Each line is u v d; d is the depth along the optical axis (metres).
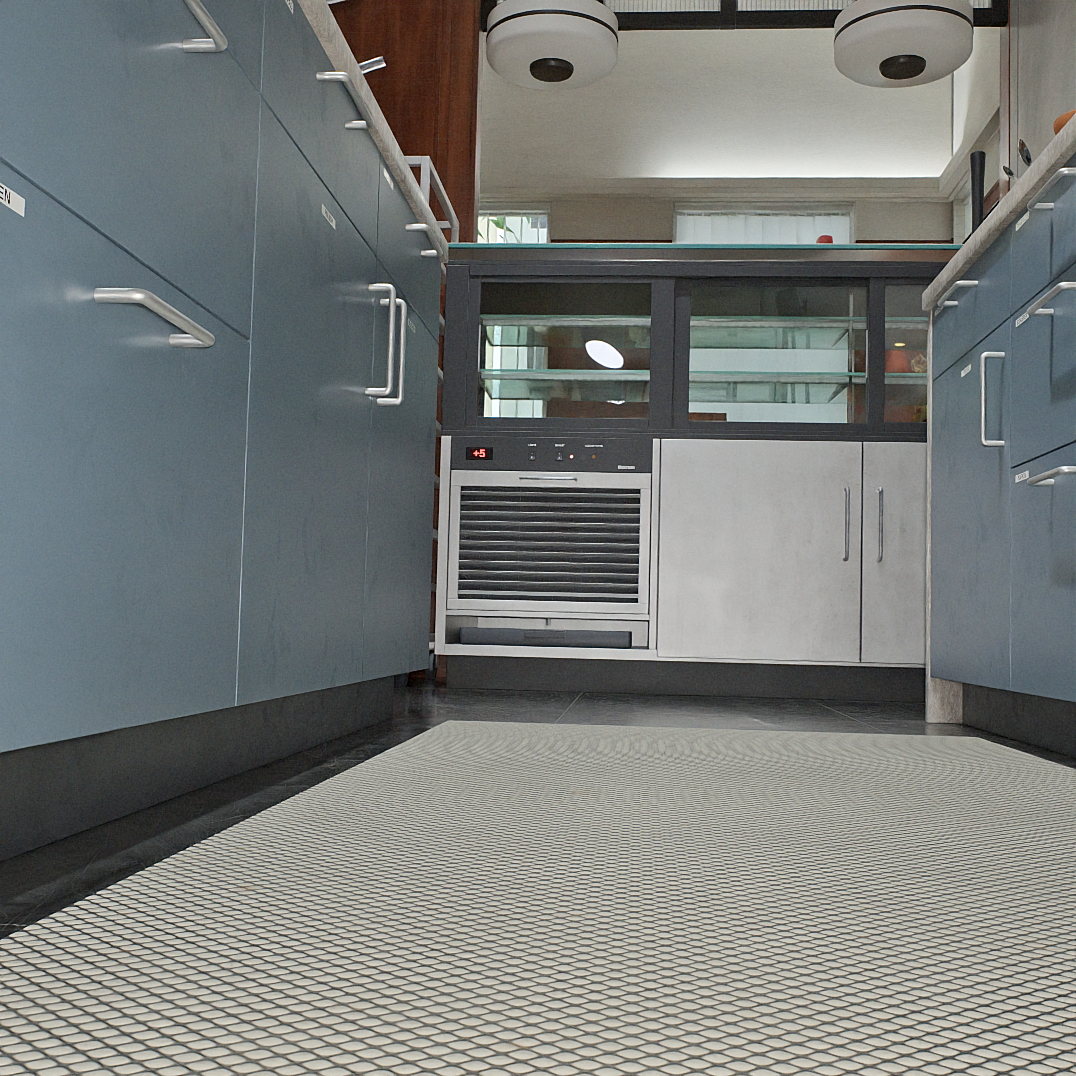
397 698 3.264
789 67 8.595
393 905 0.868
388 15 4.752
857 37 4.019
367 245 1.967
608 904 0.888
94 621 1.006
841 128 8.540
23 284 0.880
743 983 0.699
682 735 2.294
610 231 8.613
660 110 8.643
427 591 2.570
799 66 8.590
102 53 0.999
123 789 1.247
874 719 2.936
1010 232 2.299
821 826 1.268
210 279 1.257
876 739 2.316
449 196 4.678
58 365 0.935
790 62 8.597
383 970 0.706
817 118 8.557
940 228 8.445
